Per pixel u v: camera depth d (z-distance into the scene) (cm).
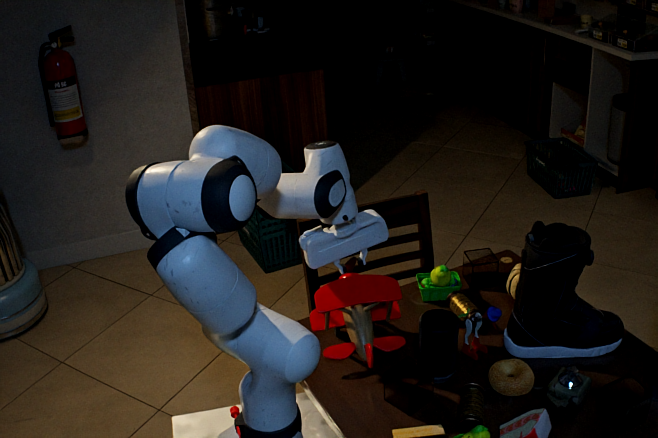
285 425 124.1
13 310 282.6
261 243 318.1
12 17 282.8
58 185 328.2
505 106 494.8
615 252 327.2
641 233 342.9
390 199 193.1
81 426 237.0
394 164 444.0
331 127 517.1
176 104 330.1
